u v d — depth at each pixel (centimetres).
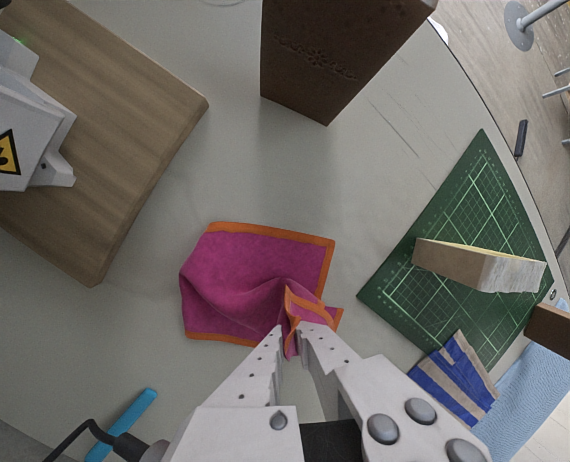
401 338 18.4
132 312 13.7
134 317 13.7
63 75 9.3
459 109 15.5
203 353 15.1
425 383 19.9
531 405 27.9
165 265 13.6
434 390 20.4
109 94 10.1
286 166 13.9
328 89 9.8
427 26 13.8
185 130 11.6
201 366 15.3
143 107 10.6
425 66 14.3
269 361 6.9
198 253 12.4
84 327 13.2
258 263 14.5
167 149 11.3
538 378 26.3
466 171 16.2
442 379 20.0
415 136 15.2
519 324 21.8
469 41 102.5
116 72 9.9
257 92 12.7
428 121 15.1
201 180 13.1
